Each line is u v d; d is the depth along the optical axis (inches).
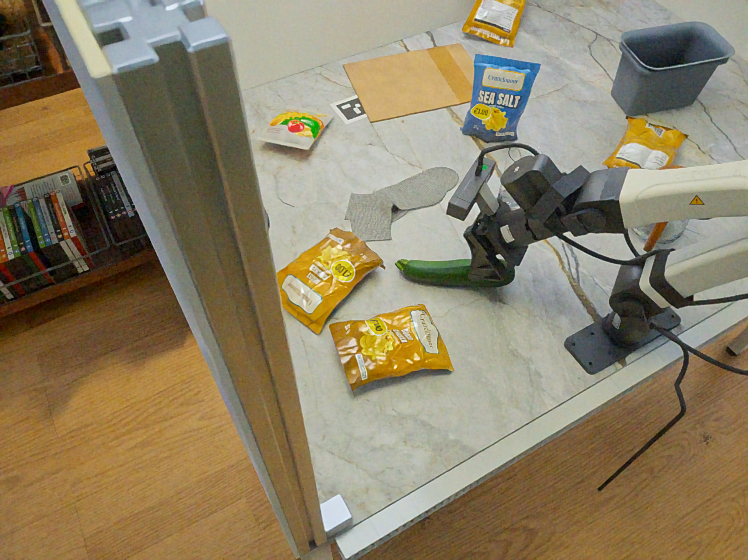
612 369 37.51
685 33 50.56
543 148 49.11
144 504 59.14
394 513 32.38
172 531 57.73
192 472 61.03
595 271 41.92
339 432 34.83
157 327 70.81
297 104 51.79
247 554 56.67
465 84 53.32
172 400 65.52
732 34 56.62
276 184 46.23
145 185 8.86
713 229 44.36
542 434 35.10
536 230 34.18
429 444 34.51
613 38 58.35
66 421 63.93
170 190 9.17
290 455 20.79
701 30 50.38
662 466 62.24
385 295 40.44
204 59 7.87
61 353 68.61
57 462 61.38
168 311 72.12
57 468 61.03
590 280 41.46
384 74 54.12
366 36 55.22
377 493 32.86
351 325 36.74
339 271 39.35
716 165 28.15
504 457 34.27
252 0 47.08
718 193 27.43
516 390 36.57
